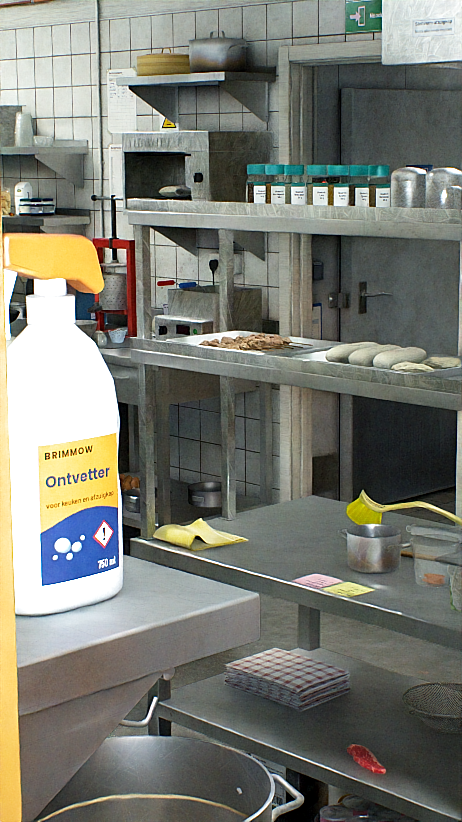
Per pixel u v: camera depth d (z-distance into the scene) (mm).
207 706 3453
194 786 1762
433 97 7409
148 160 6792
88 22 7350
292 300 6595
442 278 7621
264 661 3595
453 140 7553
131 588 1096
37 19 7642
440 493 7801
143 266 3313
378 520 3464
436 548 3326
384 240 7283
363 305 7226
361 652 5387
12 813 822
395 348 3064
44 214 7535
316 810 3545
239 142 6418
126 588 1096
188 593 1083
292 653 3645
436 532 3395
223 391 3543
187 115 6929
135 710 4855
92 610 1045
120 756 1764
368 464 7393
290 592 3078
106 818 1771
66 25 7474
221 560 3246
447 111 7495
